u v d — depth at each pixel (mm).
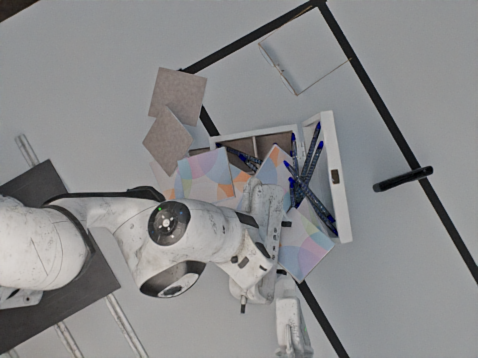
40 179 1951
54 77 1985
